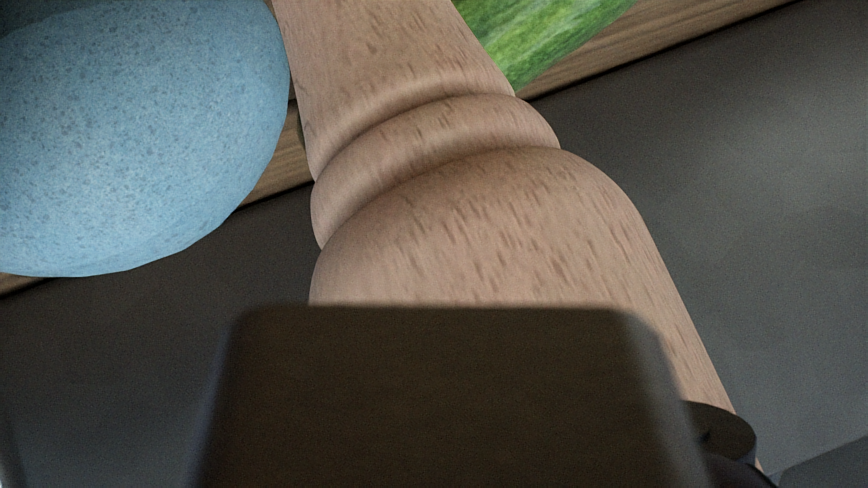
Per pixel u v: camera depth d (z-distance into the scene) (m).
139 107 0.273
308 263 0.403
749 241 0.390
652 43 0.416
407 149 0.206
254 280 0.403
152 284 0.407
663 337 0.191
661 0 0.399
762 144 0.400
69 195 0.277
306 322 0.052
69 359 0.401
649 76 0.413
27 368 0.401
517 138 0.209
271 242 0.407
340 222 0.211
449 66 0.215
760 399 0.372
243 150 0.285
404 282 0.194
